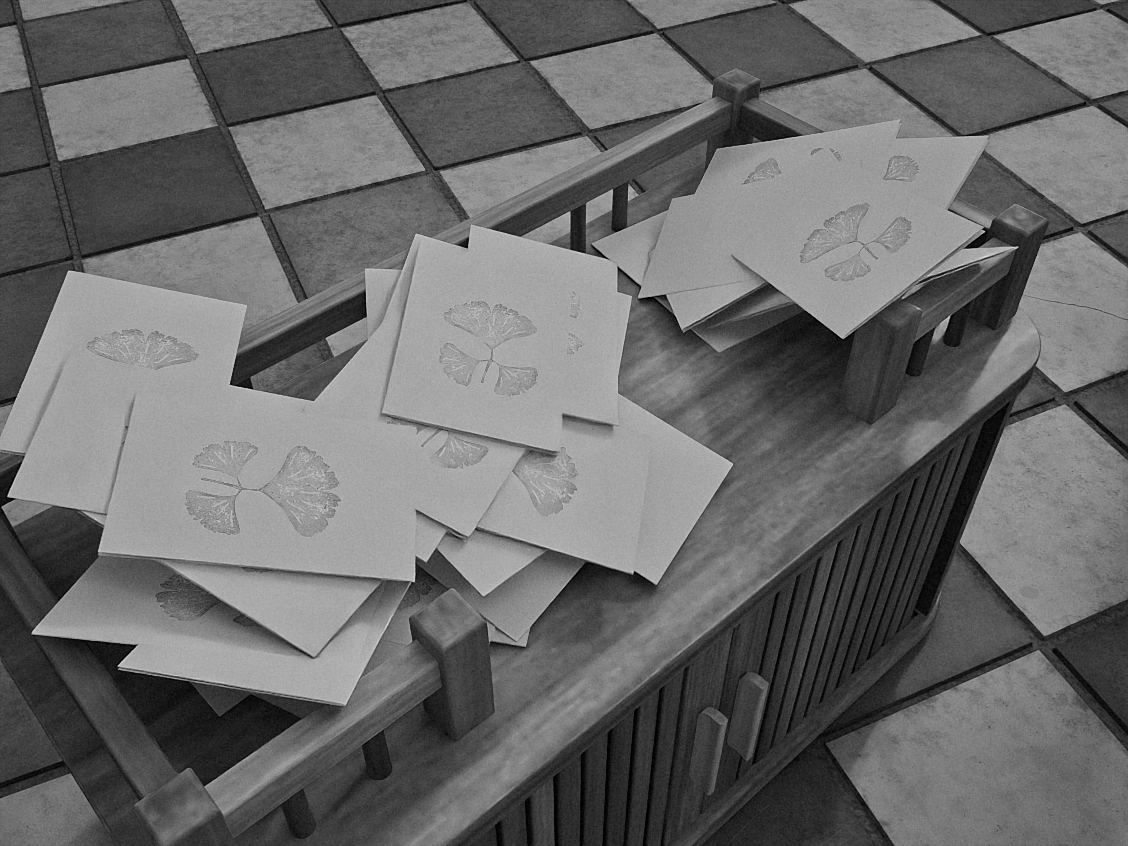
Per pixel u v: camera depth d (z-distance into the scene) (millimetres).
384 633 406
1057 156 1019
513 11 1231
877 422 487
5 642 411
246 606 358
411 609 413
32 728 621
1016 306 532
